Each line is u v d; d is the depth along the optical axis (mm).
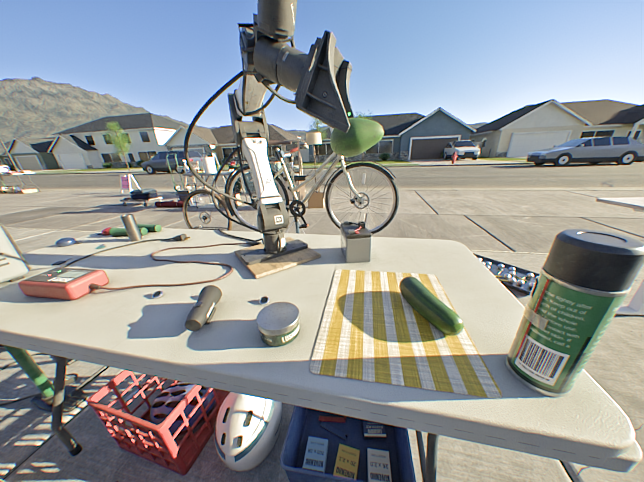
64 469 798
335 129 354
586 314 227
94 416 961
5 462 823
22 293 532
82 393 1044
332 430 875
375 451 780
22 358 903
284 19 323
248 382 313
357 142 347
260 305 459
